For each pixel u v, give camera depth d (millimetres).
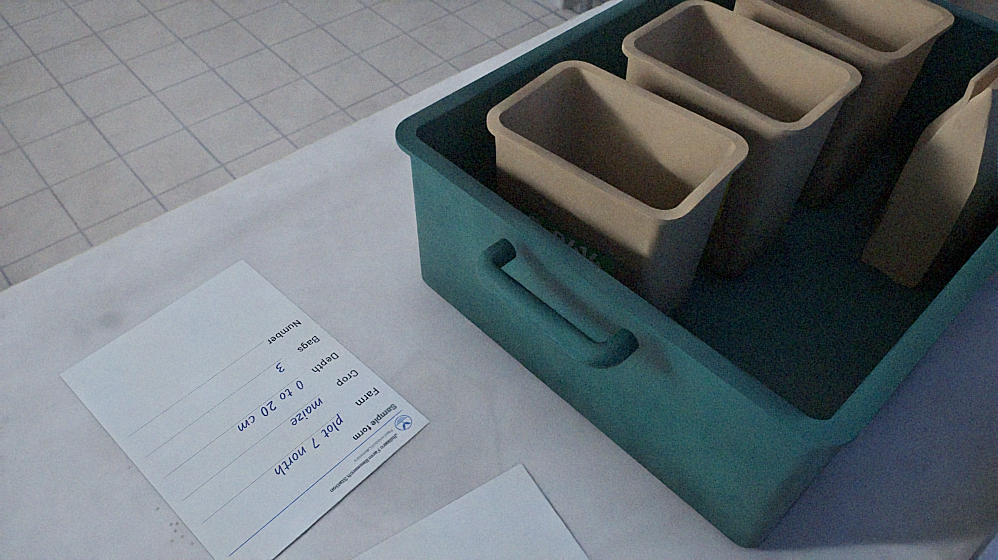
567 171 439
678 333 383
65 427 503
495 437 502
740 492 419
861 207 641
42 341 547
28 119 2155
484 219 465
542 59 541
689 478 450
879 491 480
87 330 554
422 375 533
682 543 457
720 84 586
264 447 494
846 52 540
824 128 518
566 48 553
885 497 478
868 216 634
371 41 2434
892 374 369
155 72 2309
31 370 531
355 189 655
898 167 566
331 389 523
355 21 2510
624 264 463
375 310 570
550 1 2200
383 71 2328
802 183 562
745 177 513
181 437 498
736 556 452
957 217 525
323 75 2310
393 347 548
